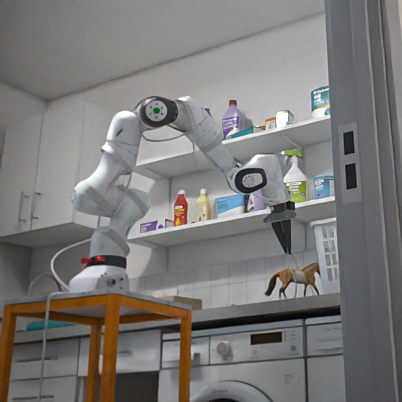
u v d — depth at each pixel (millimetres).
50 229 3424
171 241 3271
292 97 3290
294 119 3245
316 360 2195
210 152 2403
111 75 3894
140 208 2262
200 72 3627
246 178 2345
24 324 3680
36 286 3724
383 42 1228
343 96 1225
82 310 2164
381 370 1029
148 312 2279
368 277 1097
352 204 1150
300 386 2194
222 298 3122
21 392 2755
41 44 3534
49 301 1911
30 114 4016
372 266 1086
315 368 2188
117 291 1896
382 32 1235
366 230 1110
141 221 3507
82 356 2661
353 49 1231
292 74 3332
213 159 2437
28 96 4030
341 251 1140
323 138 3079
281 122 3085
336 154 1202
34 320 3642
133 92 3825
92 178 2201
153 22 3384
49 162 3524
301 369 2210
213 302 3139
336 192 1179
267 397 2246
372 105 1177
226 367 2343
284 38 3425
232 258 3172
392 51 1217
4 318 1972
